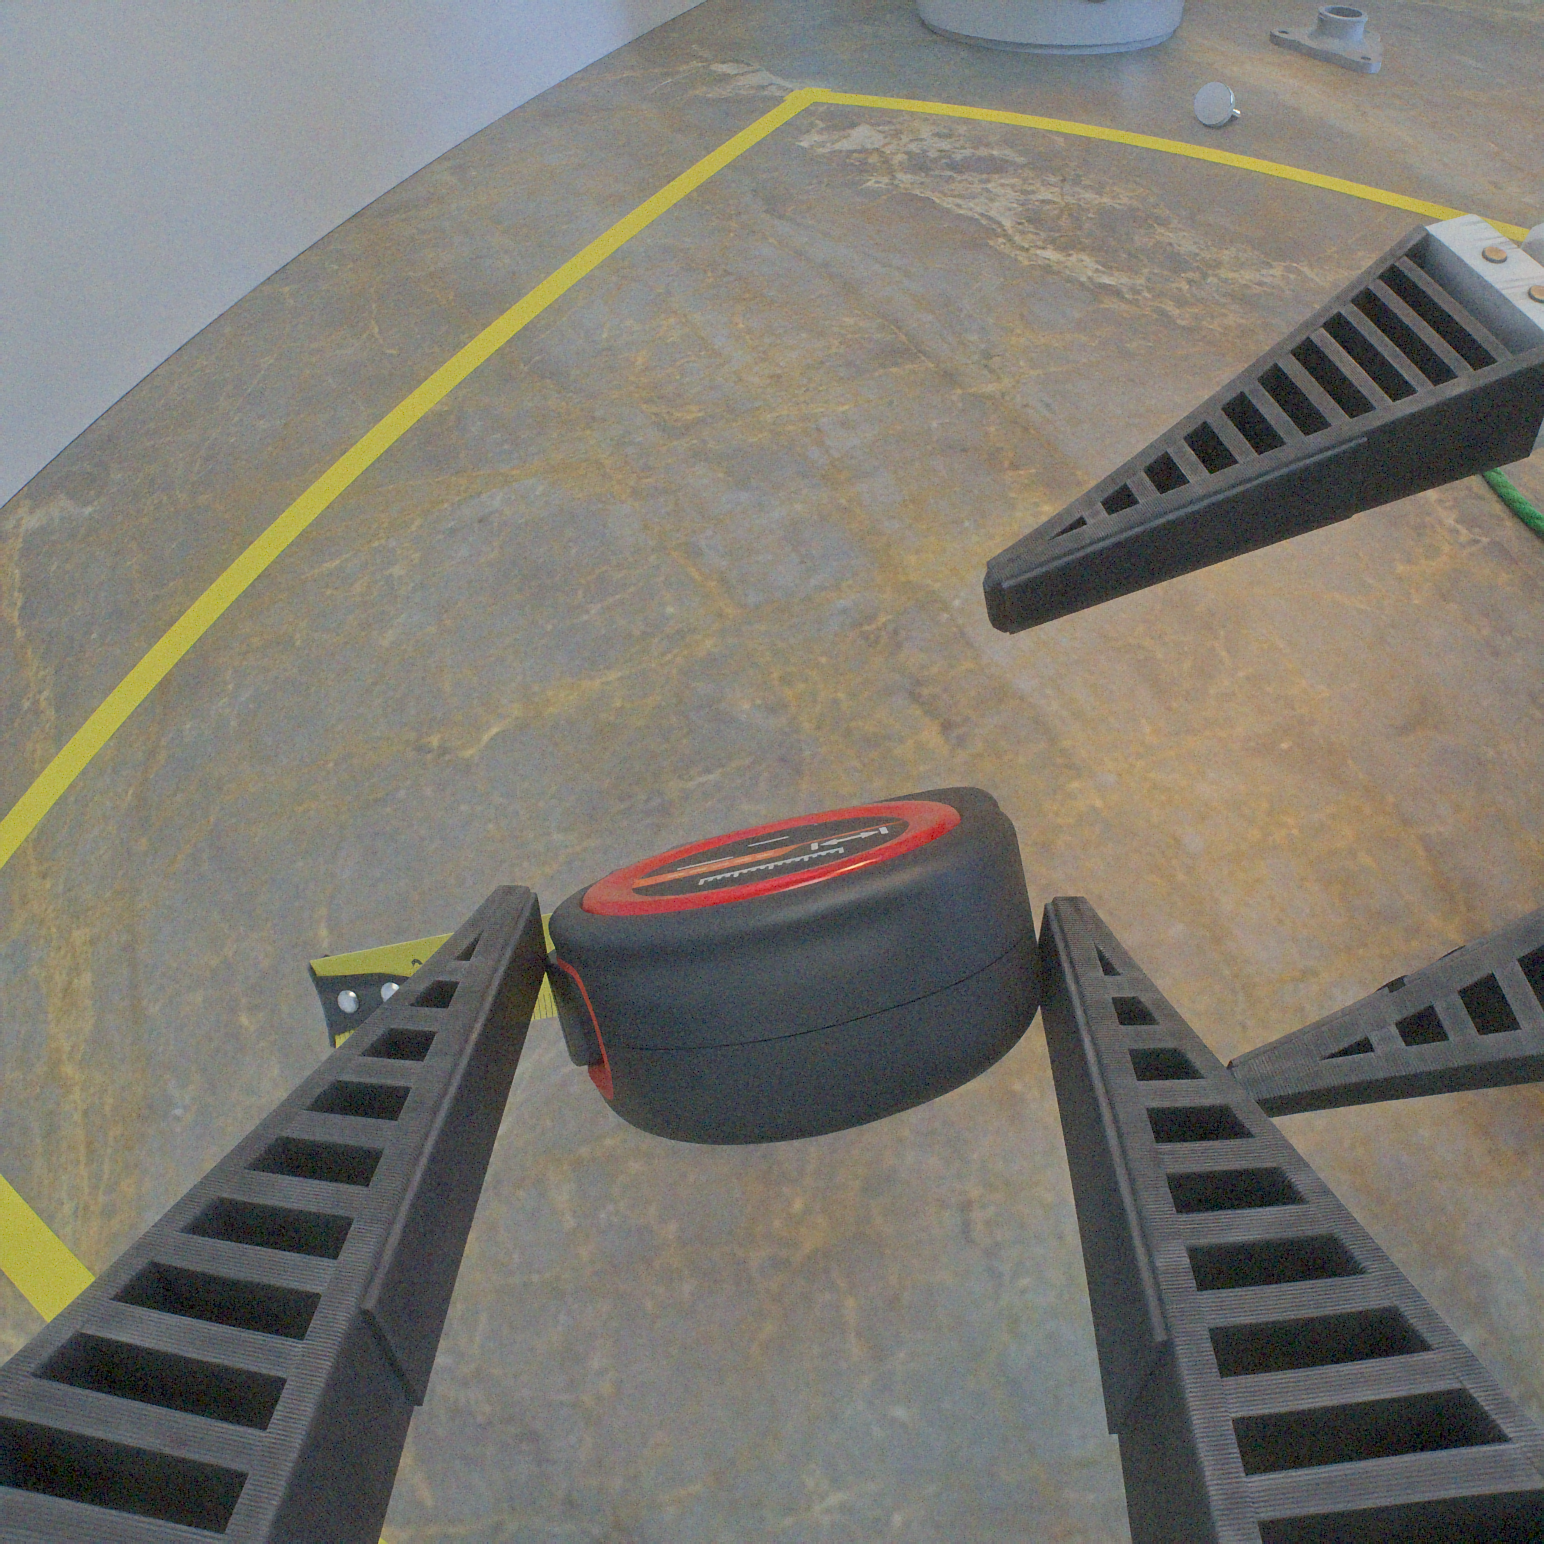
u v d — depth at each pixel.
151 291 0.521
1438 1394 0.065
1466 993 0.103
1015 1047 0.261
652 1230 0.246
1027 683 0.327
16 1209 0.261
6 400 0.468
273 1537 0.058
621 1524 0.205
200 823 0.337
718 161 0.586
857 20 0.746
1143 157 0.541
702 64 0.711
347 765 0.343
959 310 0.454
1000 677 0.329
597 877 0.306
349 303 0.544
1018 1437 0.207
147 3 0.443
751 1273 0.237
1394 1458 0.060
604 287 0.505
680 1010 0.105
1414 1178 0.224
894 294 0.468
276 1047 0.285
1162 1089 0.097
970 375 0.423
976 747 0.315
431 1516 0.209
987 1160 0.246
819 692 0.335
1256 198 0.503
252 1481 0.060
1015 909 0.115
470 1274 0.243
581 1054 0.126
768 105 0.637
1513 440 0.145
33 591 0.436
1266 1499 0.059
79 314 0.487
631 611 0.366
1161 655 0.327
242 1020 0.292
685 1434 0.217
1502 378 0.133
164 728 0.367
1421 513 0.351
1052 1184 0.240
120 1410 0.064
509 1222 0.250
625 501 0.401
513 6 0.657
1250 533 0.148
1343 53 0.626
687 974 0.104
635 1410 0.221
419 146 0.647
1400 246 0.150
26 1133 0.276
